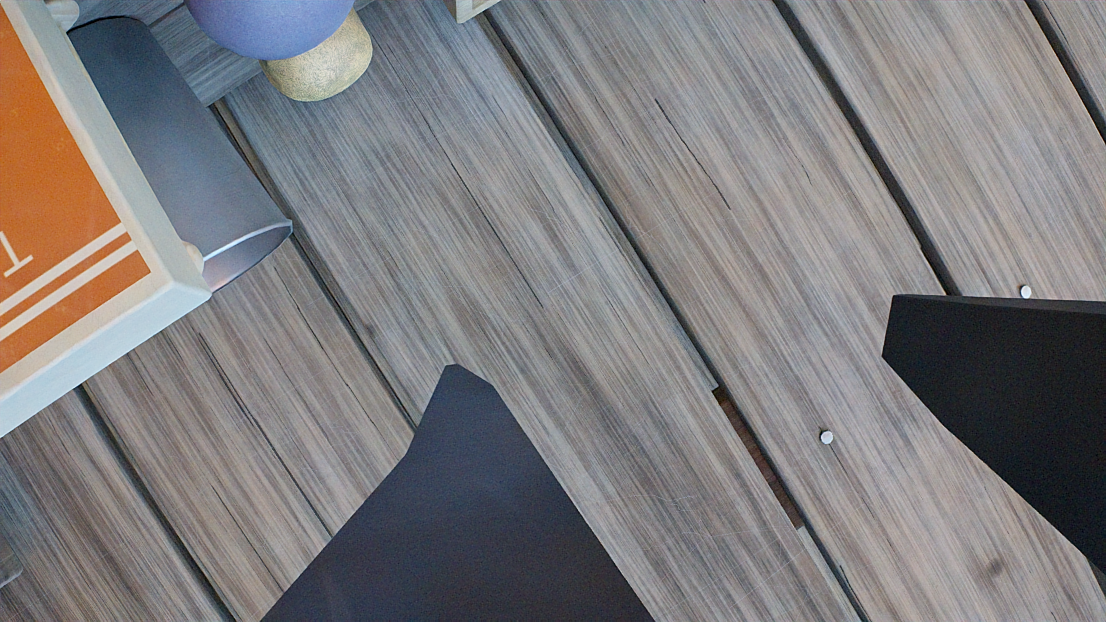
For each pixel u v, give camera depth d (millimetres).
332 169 489
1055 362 106
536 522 55
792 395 510
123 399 480
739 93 506
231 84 462
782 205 508
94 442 478
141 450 481
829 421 511
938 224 517
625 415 503
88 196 181
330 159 489
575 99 499
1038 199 522
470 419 83
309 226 488
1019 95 521
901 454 515
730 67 506
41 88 180
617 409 502
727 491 507
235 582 486
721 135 505
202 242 302
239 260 373
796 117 509
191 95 331
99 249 181
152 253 183
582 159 505
